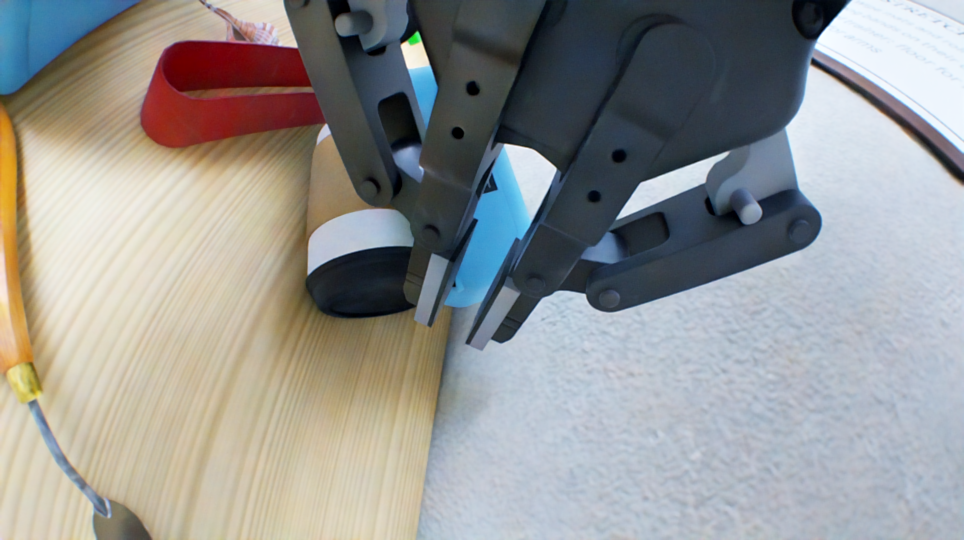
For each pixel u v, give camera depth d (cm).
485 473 17.6
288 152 16.3
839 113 16.4
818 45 20.1
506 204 14.2
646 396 15.6
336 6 5.0
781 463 9.9
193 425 9.0
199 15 11.0
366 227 13.3
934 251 8.3
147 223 9.0
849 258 12.2
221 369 10.8
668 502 11.9
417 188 8.0
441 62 5.4
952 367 5.8
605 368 17.8
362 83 6.2
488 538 14.9
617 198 5.6
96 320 6.7
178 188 10.4
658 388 15.5
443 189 7.2
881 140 13.0
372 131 6.7
